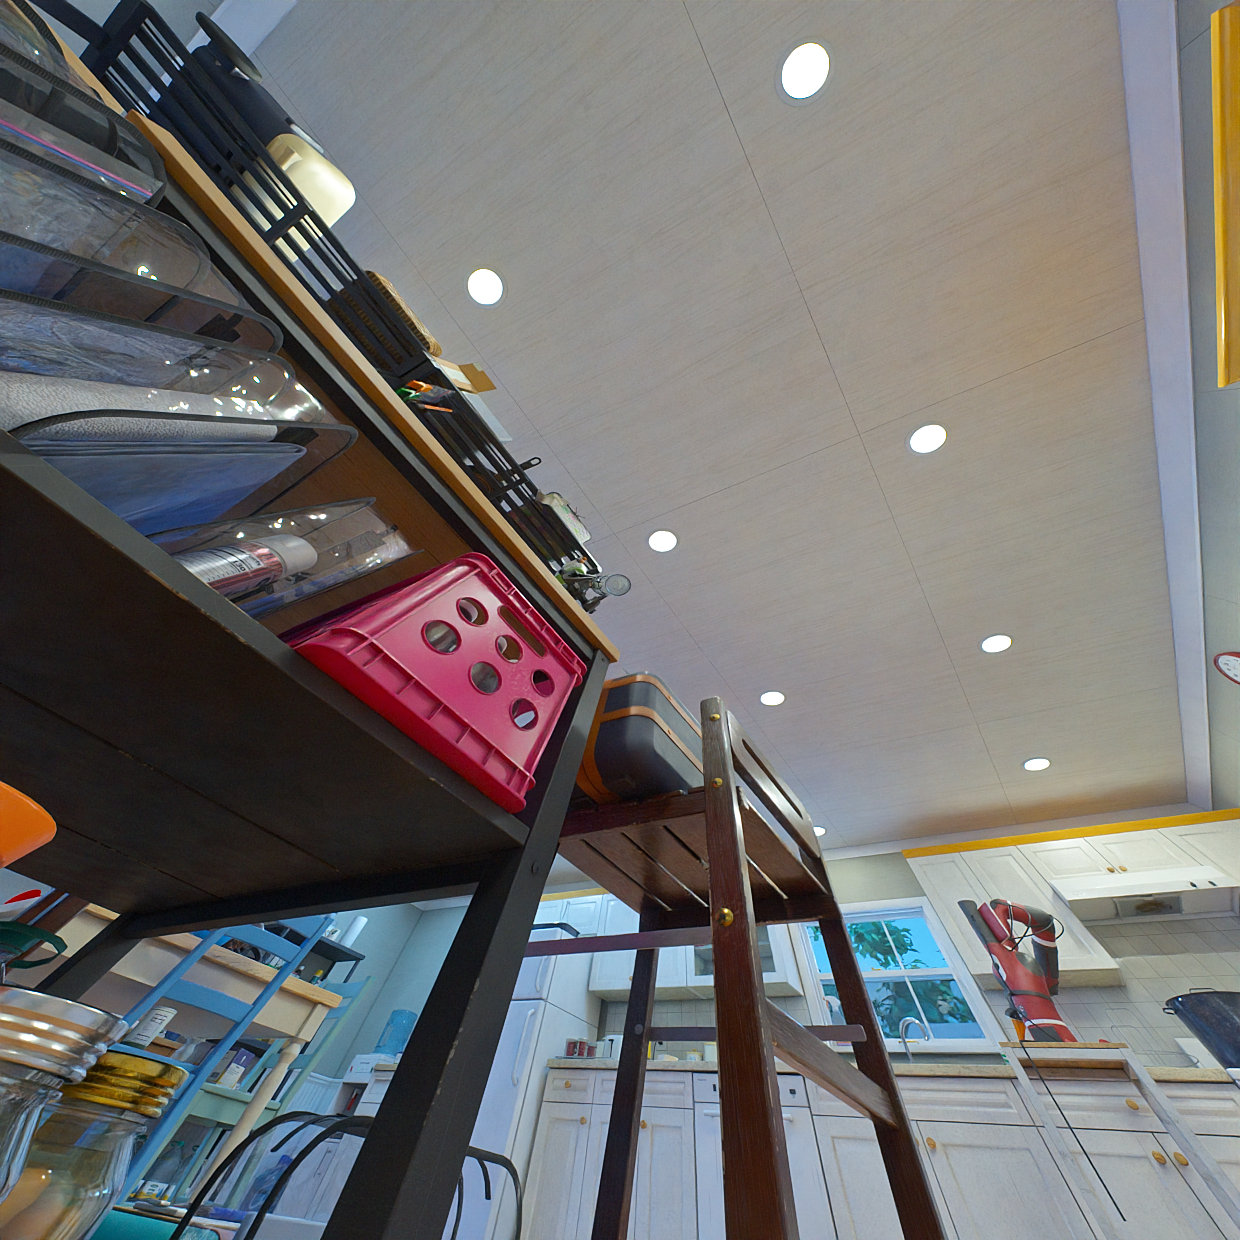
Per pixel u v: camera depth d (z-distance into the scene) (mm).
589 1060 2543
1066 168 1367
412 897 400
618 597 2414
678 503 2085
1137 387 1661
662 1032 594
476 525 620
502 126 1435
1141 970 2329
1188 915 2438
